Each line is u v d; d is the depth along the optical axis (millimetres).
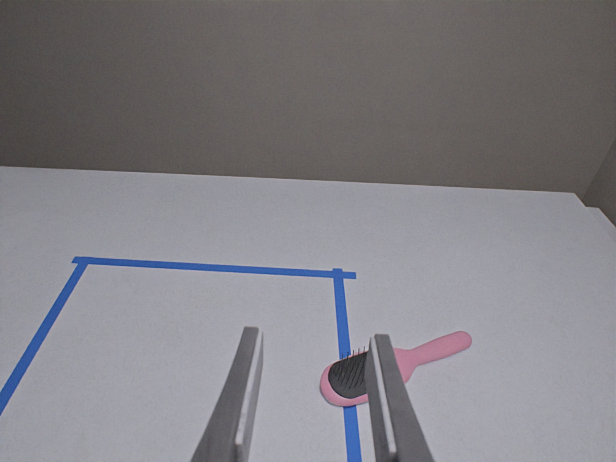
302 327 636
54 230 778
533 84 1727
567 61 1666
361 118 1840
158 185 905
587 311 685
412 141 1901
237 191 901
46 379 551
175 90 1783
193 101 1811
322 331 632
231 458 72
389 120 1842
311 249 771
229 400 83
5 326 611
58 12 1601
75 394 537
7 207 824
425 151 1931
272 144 1929
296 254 759
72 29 1639
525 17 1572
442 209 886
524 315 673
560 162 1946
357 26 1609
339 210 866
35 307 640
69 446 488
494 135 1872
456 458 498
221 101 1808
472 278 732
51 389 541
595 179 1979
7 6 1591
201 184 915
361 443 507
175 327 625
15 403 524
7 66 1734
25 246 742
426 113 1818
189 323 632
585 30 1593
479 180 2018
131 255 737
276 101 1802
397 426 79
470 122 1837
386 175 2015
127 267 714
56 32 1647
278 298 678
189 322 633
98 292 669
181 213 834
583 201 2058
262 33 1633
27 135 1929
